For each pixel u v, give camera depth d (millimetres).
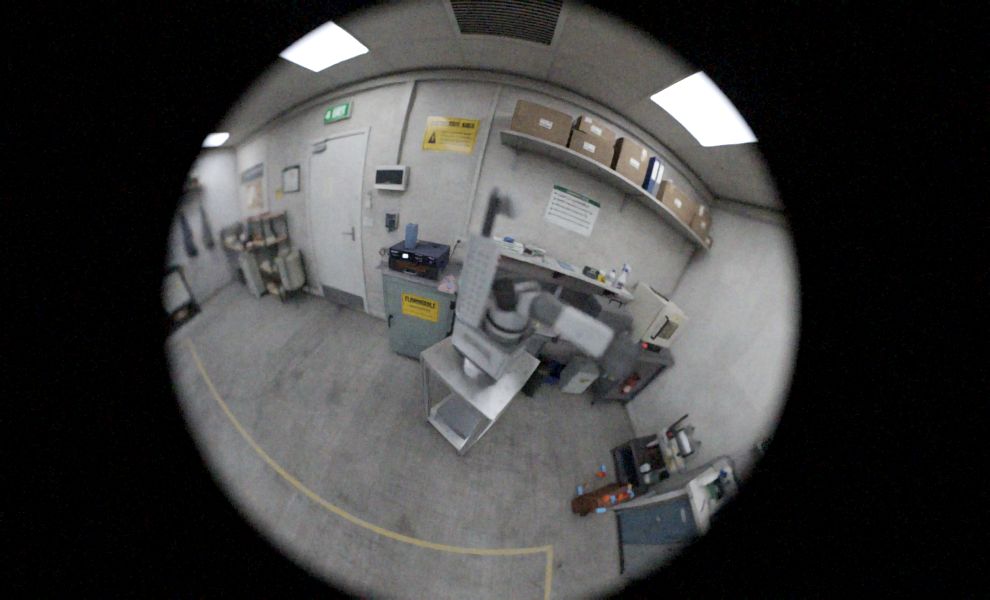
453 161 1130
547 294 487
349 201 1339
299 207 1356
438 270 1247
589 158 778
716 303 790
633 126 674
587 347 377
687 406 843
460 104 853
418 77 669
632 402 1571
